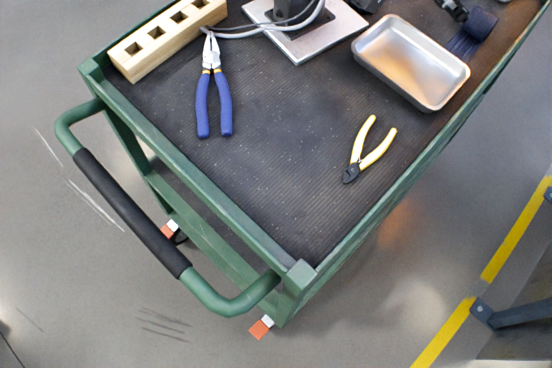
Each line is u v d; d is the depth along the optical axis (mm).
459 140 1625
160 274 1403
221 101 640
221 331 1334
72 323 1326
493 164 1587
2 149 1583
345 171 612
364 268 1422
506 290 1389
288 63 687
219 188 601
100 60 666
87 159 593
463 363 1292
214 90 663
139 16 1863
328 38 693
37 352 1280
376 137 635
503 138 1636
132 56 671
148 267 1412
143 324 1336
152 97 658
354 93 665
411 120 648
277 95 661
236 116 645
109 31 1827
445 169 1573
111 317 1340
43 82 1715
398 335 1333
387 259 1435
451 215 1500
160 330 1330
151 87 665
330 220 583
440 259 1435
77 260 1413
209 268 1415
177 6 688
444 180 1555
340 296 1384
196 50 696
